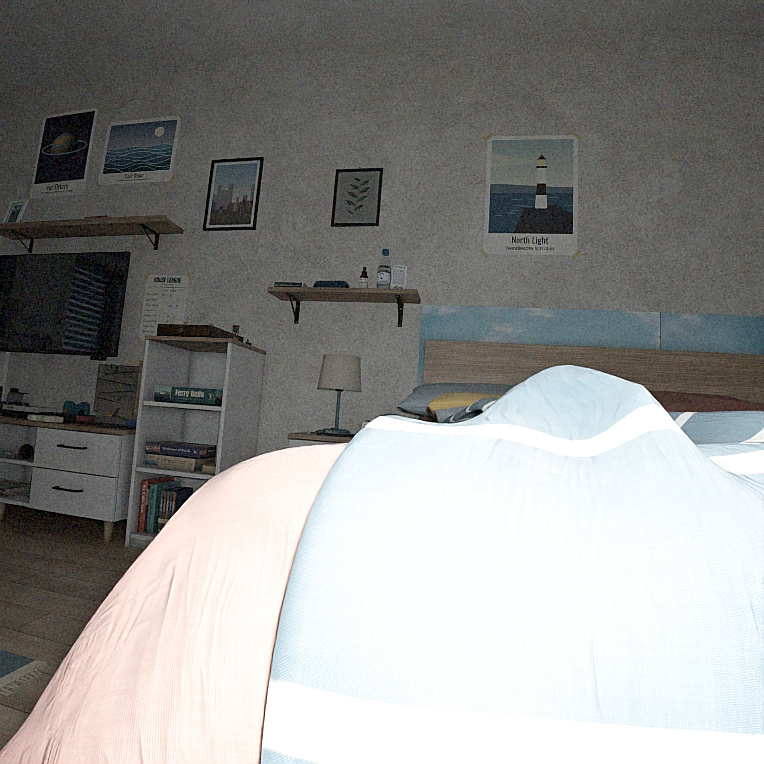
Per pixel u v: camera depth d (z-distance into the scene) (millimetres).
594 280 2041
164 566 181
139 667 154
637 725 120
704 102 2024
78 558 1735
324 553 152
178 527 194
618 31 2131
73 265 2460
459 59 2265
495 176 2170
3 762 173
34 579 1484
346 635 136
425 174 2235
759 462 177
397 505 157
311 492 184
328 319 2251
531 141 2155
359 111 2335
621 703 122
